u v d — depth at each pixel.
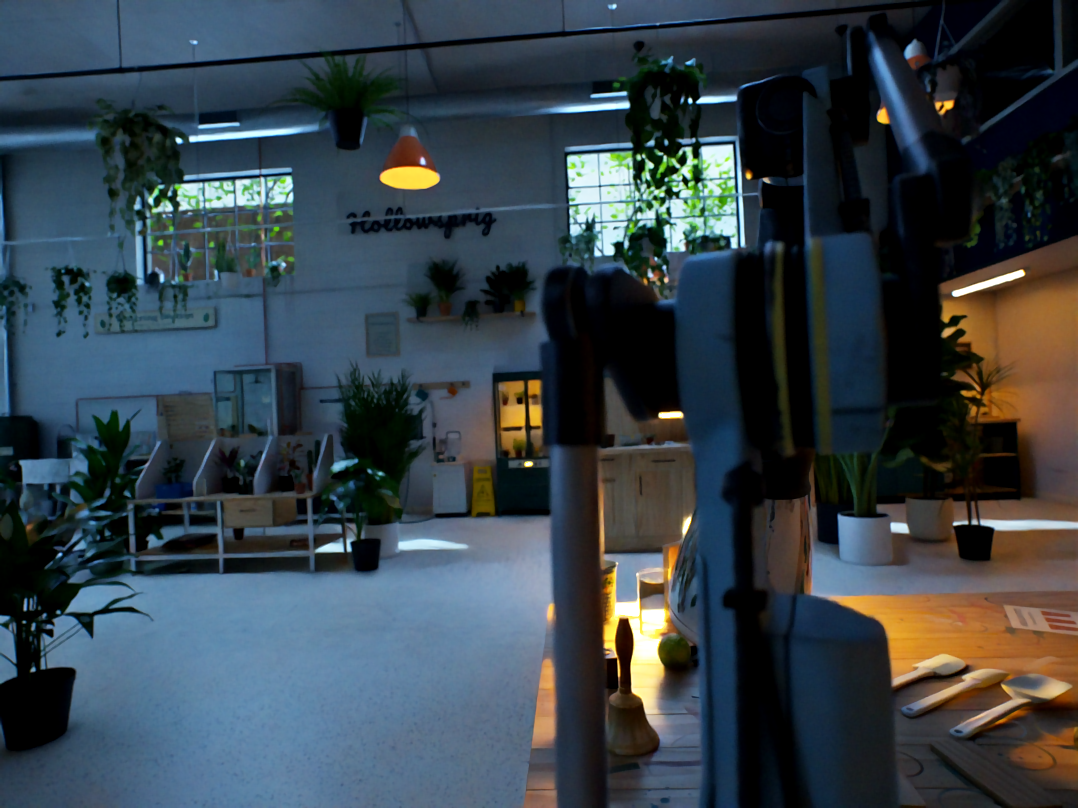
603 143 8.135
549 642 1.202
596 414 0.182
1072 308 6.647
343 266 8.333
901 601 1.348
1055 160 4.941
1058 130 5.202
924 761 0.750
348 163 8.340
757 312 0.183
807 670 0.177
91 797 2.101
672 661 1.031
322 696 2.802
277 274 8.362
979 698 0.901
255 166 8.418
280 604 4.287
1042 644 1.087
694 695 0.950
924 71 3.843
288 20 6.552
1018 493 7.217
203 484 5.404
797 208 0.478
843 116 0.343
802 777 0.176
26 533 2.592
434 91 8.121
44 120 8.412
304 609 4.150
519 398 7.885
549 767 0.771
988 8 5.985
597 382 0.184
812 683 0.176
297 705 2.720
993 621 1.205
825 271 0.178
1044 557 4.653
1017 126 5.653
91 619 2.462
